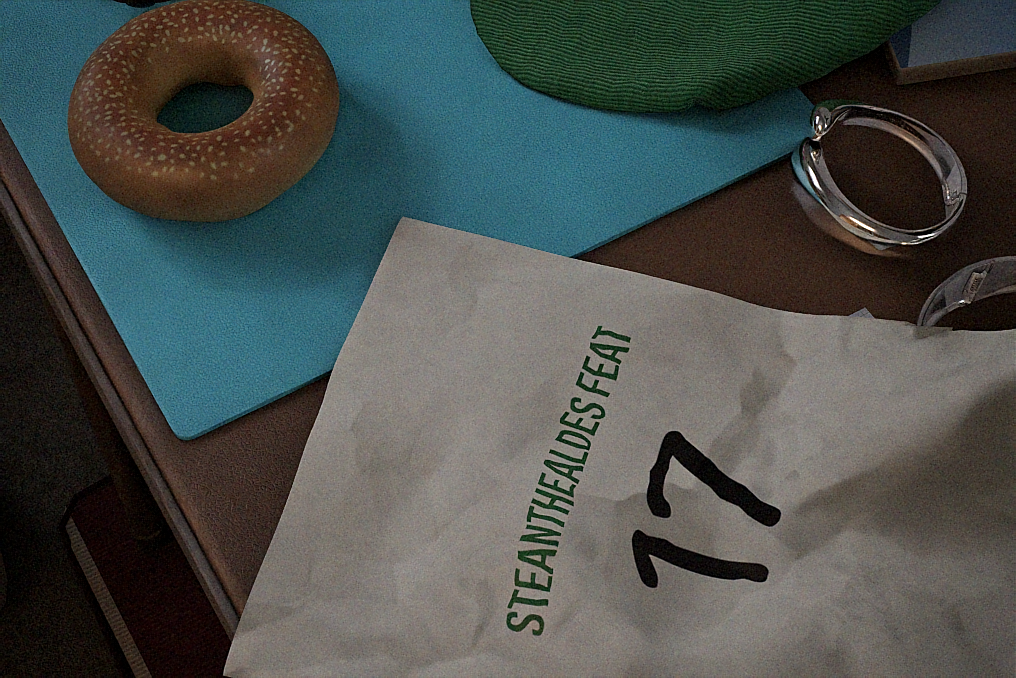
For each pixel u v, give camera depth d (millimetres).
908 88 779
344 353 711
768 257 734
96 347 728
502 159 765
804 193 730
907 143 763
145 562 1478
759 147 762
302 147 738
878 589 643
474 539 654
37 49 810
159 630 1444
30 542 1501
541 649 632
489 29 799
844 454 661
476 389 689
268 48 759
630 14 800
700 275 731
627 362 697
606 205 749
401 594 654
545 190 755
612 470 672
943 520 659
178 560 1477
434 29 806
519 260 734
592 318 708
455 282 729
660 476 676
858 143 764
